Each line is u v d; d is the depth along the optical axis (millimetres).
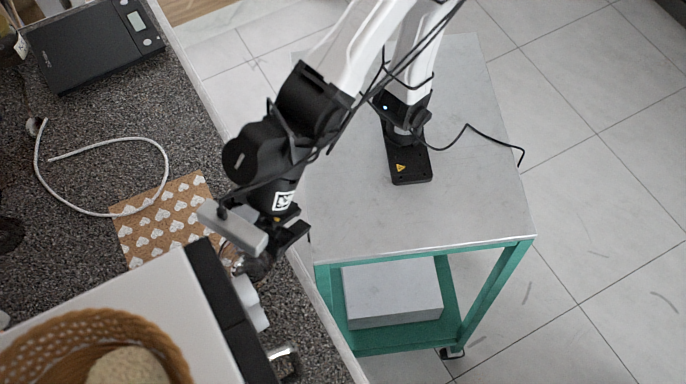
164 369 594
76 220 994
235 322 637
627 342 1778
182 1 2456
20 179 1033
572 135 2120
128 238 974
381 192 1022
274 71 2277
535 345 1778
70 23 1167
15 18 1344
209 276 661
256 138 687
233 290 654
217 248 963
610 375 1734
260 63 2297
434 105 1105
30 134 1069
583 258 1904
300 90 722
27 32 1158
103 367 592
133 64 1140
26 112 1099
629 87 2214
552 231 1949
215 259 670
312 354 885
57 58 1126
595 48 2304
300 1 2445
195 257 672
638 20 2366
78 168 1041
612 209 1982
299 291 930
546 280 1871
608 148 2093
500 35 2342
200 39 2358
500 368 1748
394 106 941
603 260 1899
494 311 1828
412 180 1021
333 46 711
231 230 723
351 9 709
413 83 891
